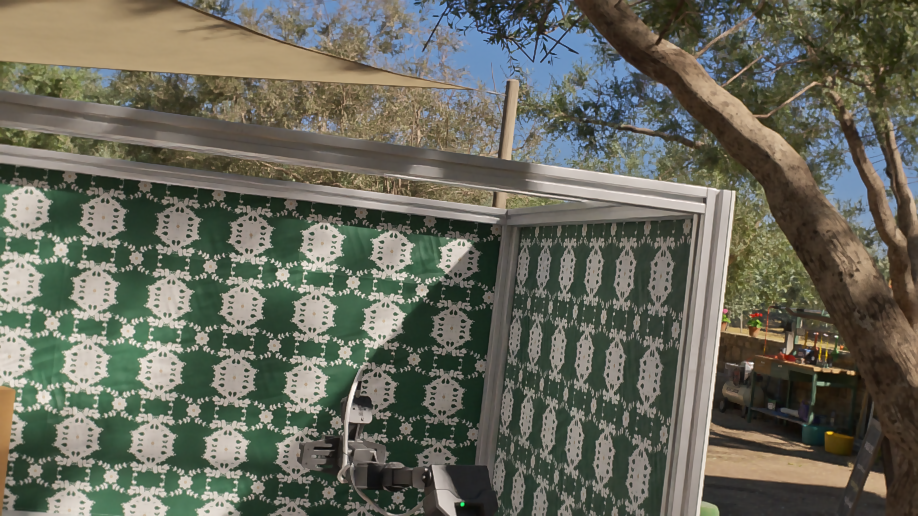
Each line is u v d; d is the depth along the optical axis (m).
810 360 13.742
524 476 2.575
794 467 10.863
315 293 2.767
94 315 2.654
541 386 2.531
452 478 1.579
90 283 2.652
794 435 13.670
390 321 2.808
